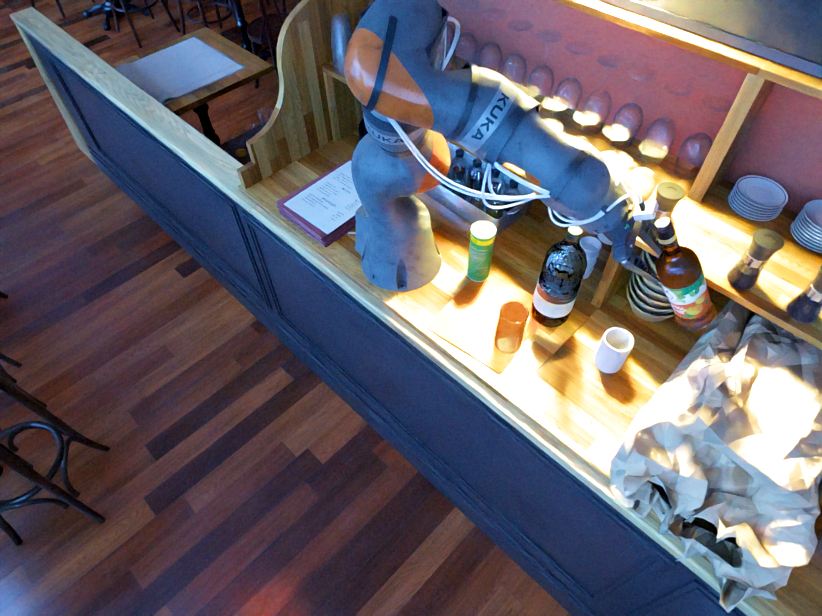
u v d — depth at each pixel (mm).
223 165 1955
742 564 969
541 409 1319
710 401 1078
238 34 4613
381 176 1275
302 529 2111
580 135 1524
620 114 1507
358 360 2004
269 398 2466
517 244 1661
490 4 1599
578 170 922
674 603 1302
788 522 966
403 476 2236
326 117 1917
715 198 1355
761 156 1304
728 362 1224
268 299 2404
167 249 3054
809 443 1020
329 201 1727
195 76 2749
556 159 918
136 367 2577
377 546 2069
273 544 2078
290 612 1935
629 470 1060
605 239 1644
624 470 1151
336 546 2071
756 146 1299
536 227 1706
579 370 1385
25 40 2874
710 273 1203
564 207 974
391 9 865
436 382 1595
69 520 2141
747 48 1103
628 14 1222
